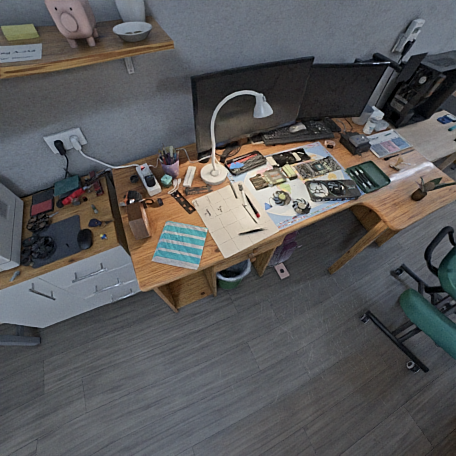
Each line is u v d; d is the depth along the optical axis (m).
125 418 1.108
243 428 1.106
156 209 0.941
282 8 0.821
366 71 1.000
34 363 1.221
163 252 0.838
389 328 1.390
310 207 0.953
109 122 0.921
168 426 1.100
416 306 1.027
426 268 1.624
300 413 1.146
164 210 0.939
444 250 1.713
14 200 0.896
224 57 0.899
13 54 0.493
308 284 1.550
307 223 0.930
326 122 1.293
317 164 1.105
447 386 1.222
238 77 0.762
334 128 1.265
